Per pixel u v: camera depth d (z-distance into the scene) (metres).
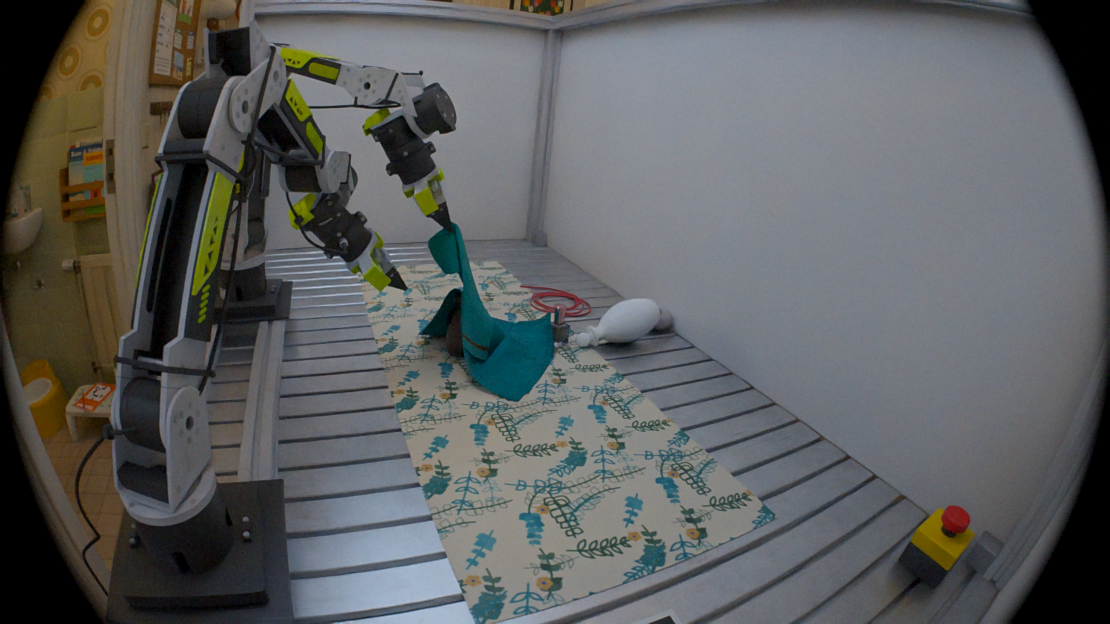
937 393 0.529
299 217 0.610
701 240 0.951
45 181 1.180
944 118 0.485
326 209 0.632
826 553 0.494
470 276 0.819
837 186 0.662
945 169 0.498
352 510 0.495
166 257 0.346
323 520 0.472
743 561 0.476
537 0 2.902
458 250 0.789
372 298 1.046
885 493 0.575
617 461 0.632
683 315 1.016
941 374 0.525
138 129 1.116
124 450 0.291
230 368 0.713
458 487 0.556
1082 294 0.332
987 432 0.455
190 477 0.310
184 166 0.358
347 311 0.974
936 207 0.519
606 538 0.504
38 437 0.517
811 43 0.658
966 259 0.485
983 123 0.434
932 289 0.535
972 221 0.472
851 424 0.660
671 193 1.020
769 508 0.558
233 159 0.366
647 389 0.818
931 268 0.535
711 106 0.885
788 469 0.632
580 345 0.927
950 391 0.511
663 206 1.048
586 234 1.351
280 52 0.646
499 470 0.594
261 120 0.487
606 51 1.185
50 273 1.301
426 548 0.464
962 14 0.417
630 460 0.636
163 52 1.226
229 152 0.357
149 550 0.287
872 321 0.626
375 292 1.079
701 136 0.921
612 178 1.216
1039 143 0.365
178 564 0.296
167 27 1.207
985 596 0.366
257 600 0.312
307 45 1.135
